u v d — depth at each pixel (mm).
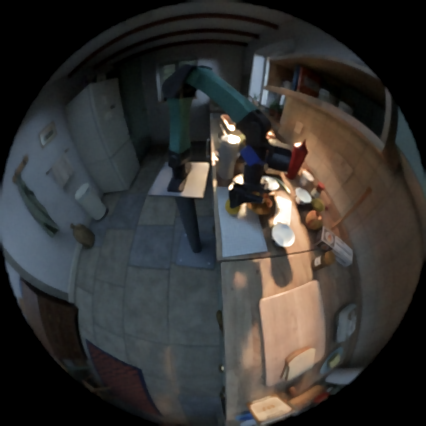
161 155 2373
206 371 591
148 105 1847
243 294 325
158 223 1487
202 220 1533
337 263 357
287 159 254
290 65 270
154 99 1764
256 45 530
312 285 308
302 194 521
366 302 157
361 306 176
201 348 762
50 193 598
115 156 1299
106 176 1454
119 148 1350
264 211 463
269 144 253
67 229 934
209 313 975
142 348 671
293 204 521
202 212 1597
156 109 1969
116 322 780
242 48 849
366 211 270
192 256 1274
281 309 277
